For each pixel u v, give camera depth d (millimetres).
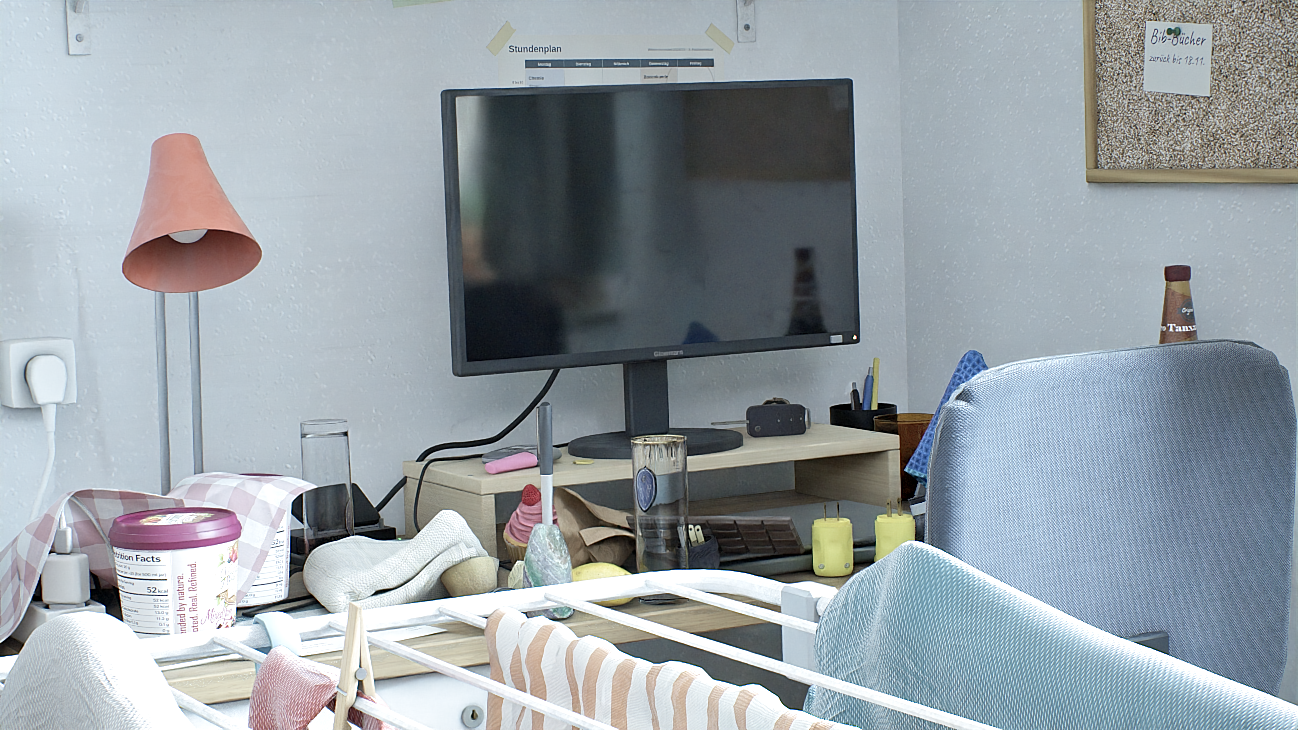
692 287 2842
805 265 2908
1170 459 2196
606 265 2791
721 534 2470
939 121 3137
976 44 3061
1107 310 2887
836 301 2930
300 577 2621
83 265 2723
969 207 3097
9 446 2697
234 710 2197
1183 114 2734
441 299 2924
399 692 2270
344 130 2855
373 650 2238
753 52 3101
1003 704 1187
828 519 2531
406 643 2264
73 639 1129
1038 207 2981
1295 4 2577
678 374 3079
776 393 3147
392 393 2902
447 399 2935
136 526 2219
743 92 2856
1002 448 2083
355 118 2860
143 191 2749
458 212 2707
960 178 3109
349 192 2862
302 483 2472
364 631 1215
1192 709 1091
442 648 2265
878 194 3200
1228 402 2229
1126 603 2188
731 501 3037
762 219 2878
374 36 2865
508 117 2726
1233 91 2665
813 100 2899
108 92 2724
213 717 1198
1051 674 1166
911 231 3206
